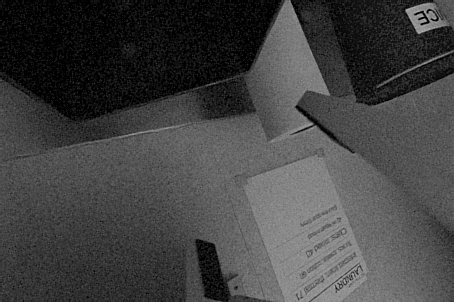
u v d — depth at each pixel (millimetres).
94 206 379
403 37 498
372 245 621
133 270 380
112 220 385
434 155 70
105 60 301
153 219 411
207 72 320
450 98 777
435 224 764
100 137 395
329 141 651
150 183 424
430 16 500
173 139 463
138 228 398
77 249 356
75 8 297
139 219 402
